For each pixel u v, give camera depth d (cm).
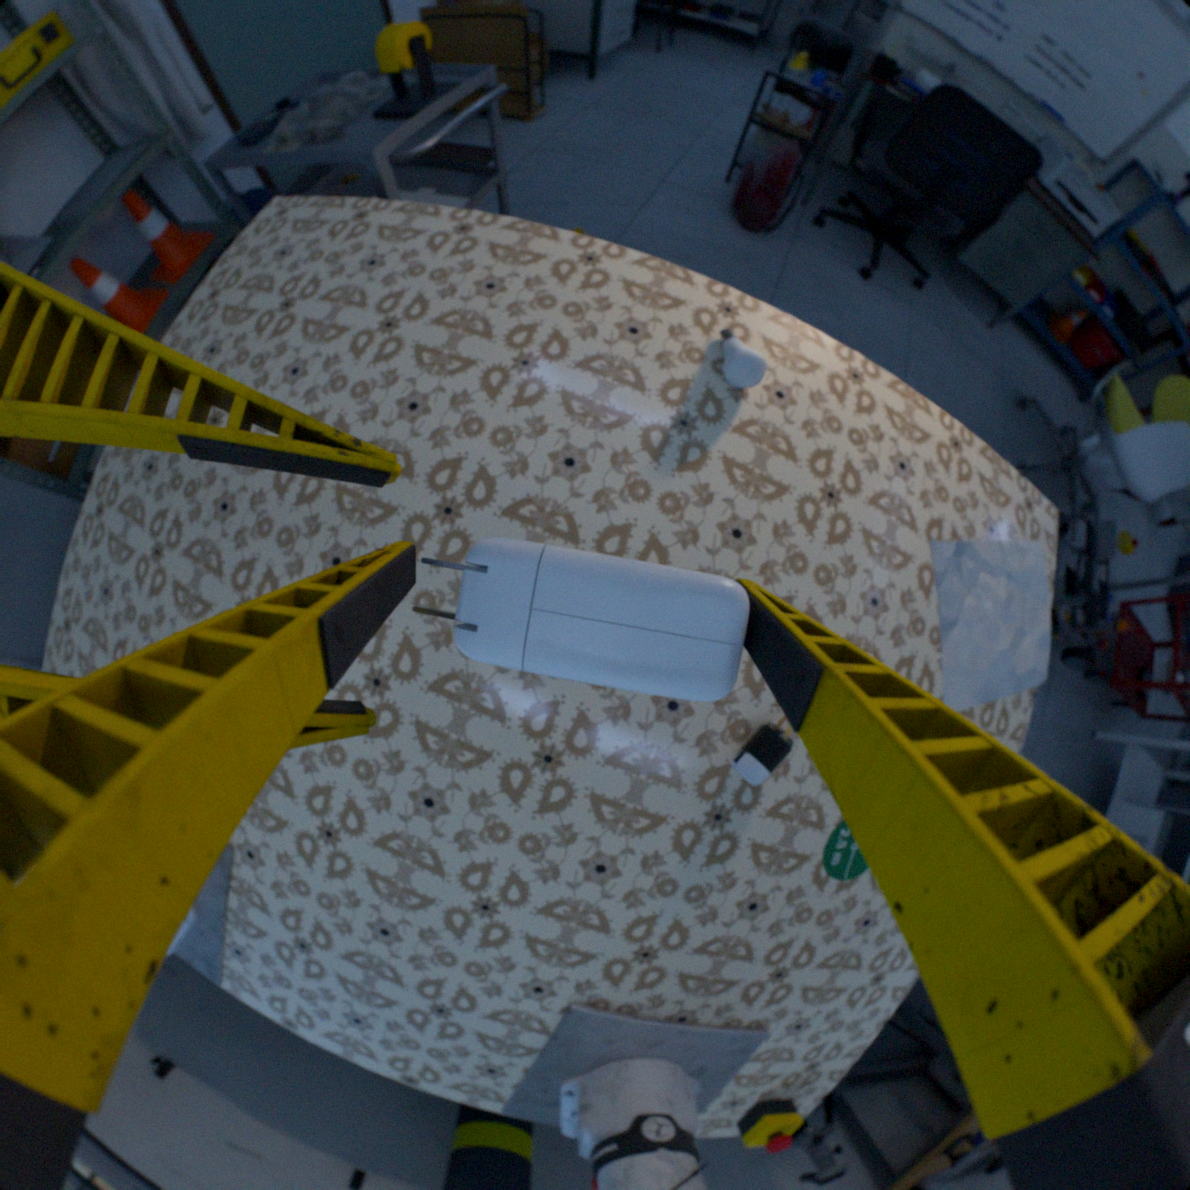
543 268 46.4
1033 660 46.1
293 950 36.9
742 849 41.6
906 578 45.5
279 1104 44.4
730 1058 37.7
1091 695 132.1
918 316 141.2
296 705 5.9
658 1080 33.9
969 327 144.1
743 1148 68.2
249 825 38.3
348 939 37.8
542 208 133.8
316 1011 35.9
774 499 45.2
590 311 46.0
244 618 6.1
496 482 43.5
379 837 39.5
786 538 44.9
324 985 36.6
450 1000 37.8
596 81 148.0
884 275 142.3
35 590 78.8
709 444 45.3
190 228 73.8
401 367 44.1
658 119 145.3
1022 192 76.3
